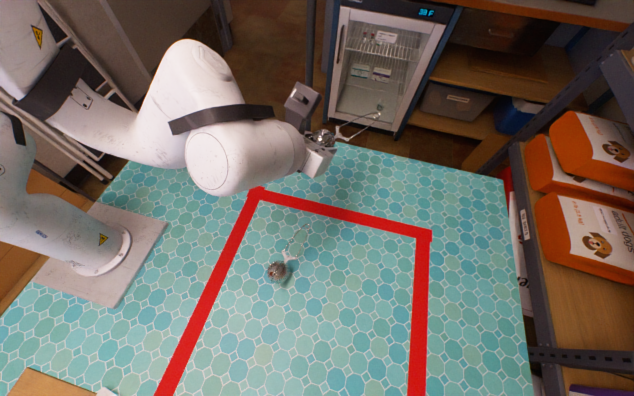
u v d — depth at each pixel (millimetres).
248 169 232
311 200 671
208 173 233
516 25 1084
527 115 1471
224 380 469
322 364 487
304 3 2839
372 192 690
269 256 591
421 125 1652
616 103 1213
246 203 660
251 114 250
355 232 629
